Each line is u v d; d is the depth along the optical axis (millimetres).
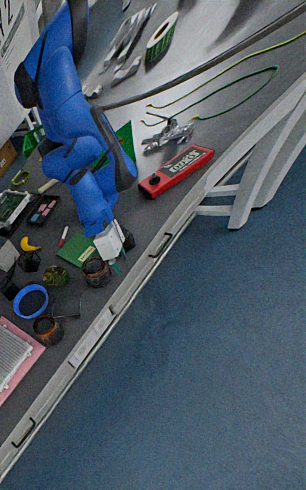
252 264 1718
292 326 1519
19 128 3925
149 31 1849
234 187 1825
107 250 929
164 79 1594
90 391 1860
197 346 1645
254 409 1427
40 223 1574
